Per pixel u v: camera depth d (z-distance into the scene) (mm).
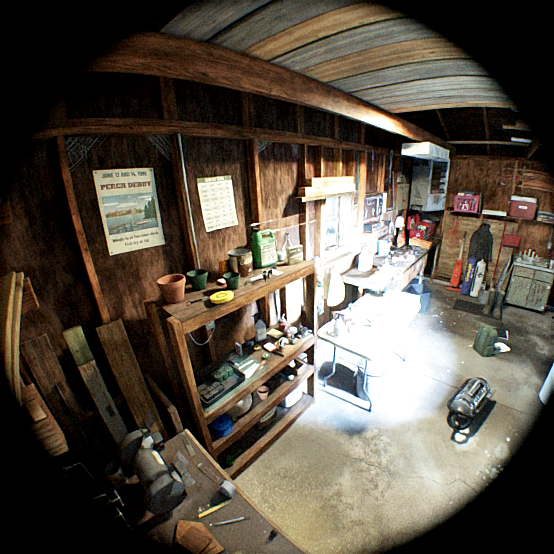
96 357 1415
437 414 2232
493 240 4142
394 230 4286
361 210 3303
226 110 1679
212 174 1726
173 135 1397
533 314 3644
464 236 4385
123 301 1477
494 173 3830
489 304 3839
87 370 1232
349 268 3556
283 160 2182
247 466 1884
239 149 1835
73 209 1118
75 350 1201
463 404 2044
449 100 1511
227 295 1368
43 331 1180
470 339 3245
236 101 1716
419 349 3155
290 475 1832
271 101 1937
